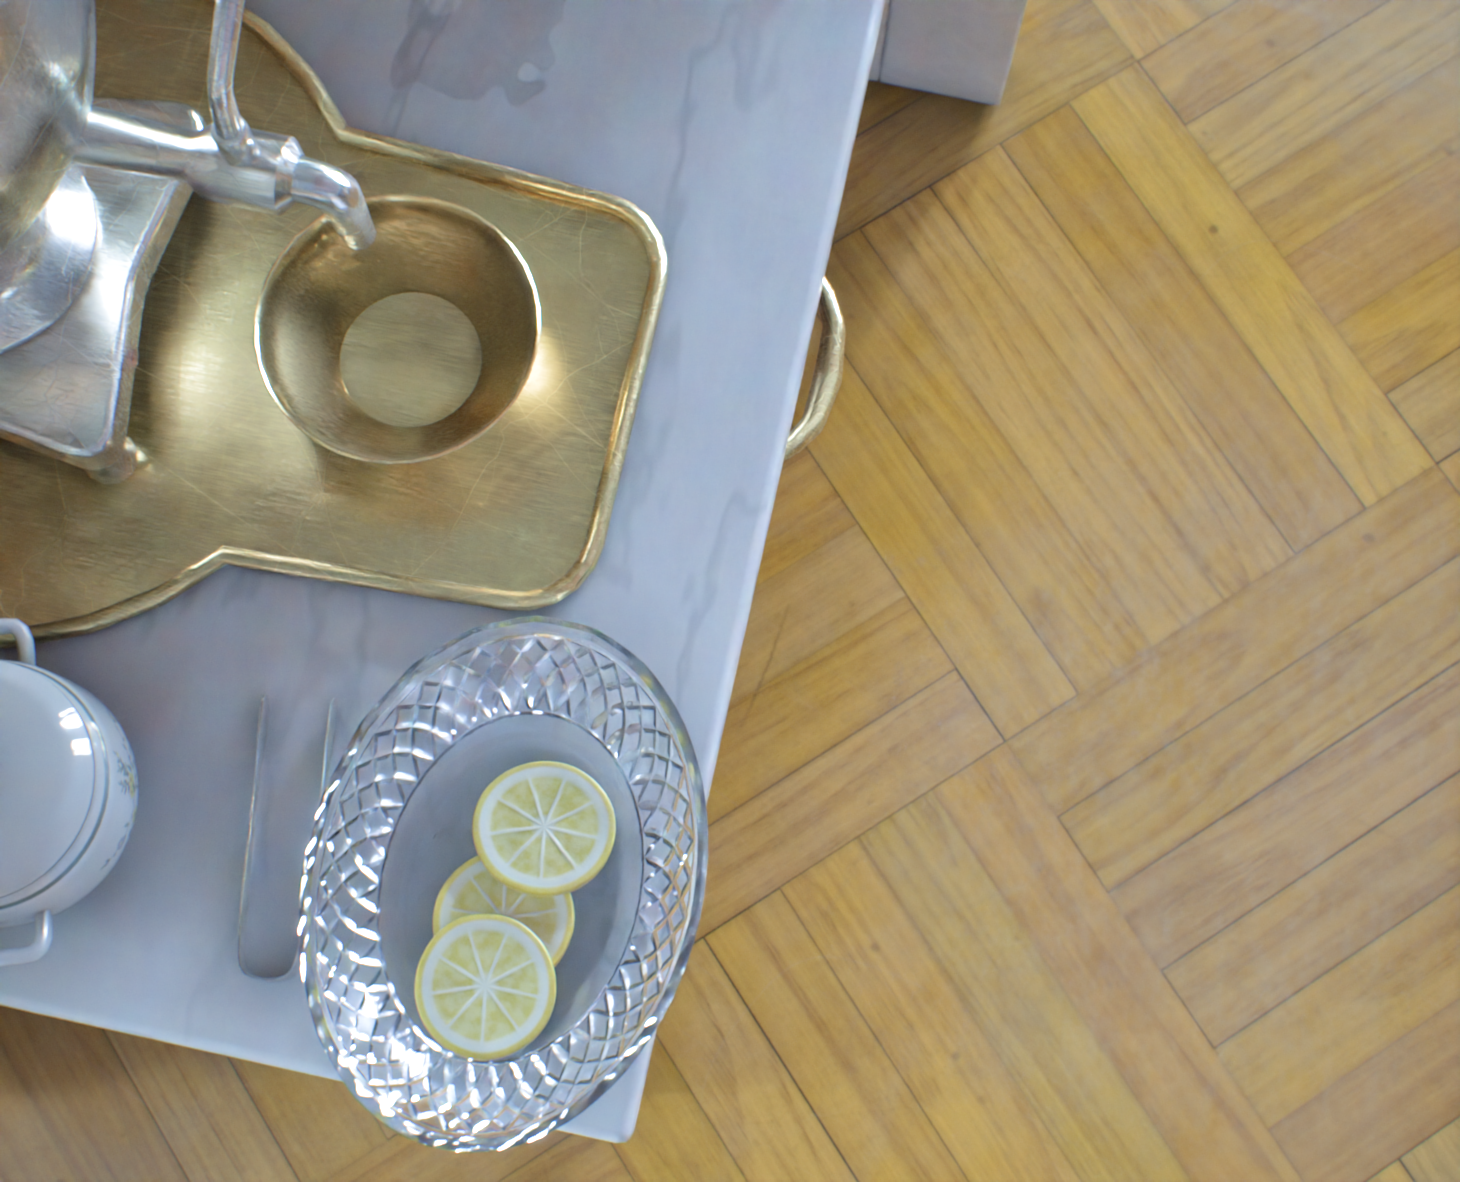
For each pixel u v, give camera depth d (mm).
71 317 875
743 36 957
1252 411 1696
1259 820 1624
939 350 1706
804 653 1651
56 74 680
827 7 961
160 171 740
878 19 963
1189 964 1600
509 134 946
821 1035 1587
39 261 860
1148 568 1667
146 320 923
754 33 958
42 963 866
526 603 890
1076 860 1617
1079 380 1701
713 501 910
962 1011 1592
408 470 909
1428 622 1659
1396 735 1639
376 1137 1570
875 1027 1589
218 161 731
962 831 1621
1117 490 1681
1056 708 1643
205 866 874
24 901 812
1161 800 1627
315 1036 860
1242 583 1665
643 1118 1574
